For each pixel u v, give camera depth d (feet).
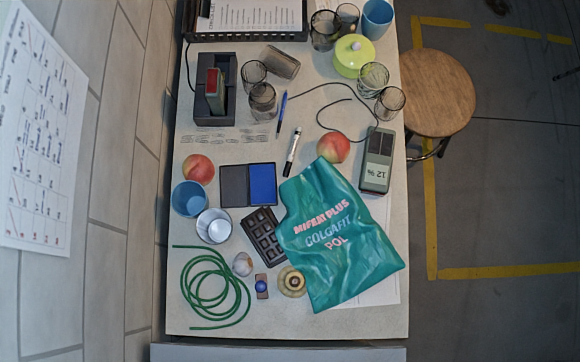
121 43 2.771
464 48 6.830
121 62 2.799
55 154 1.962
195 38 4.197
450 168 6.455
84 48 2.224
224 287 3.762
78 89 2.174
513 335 5.949
